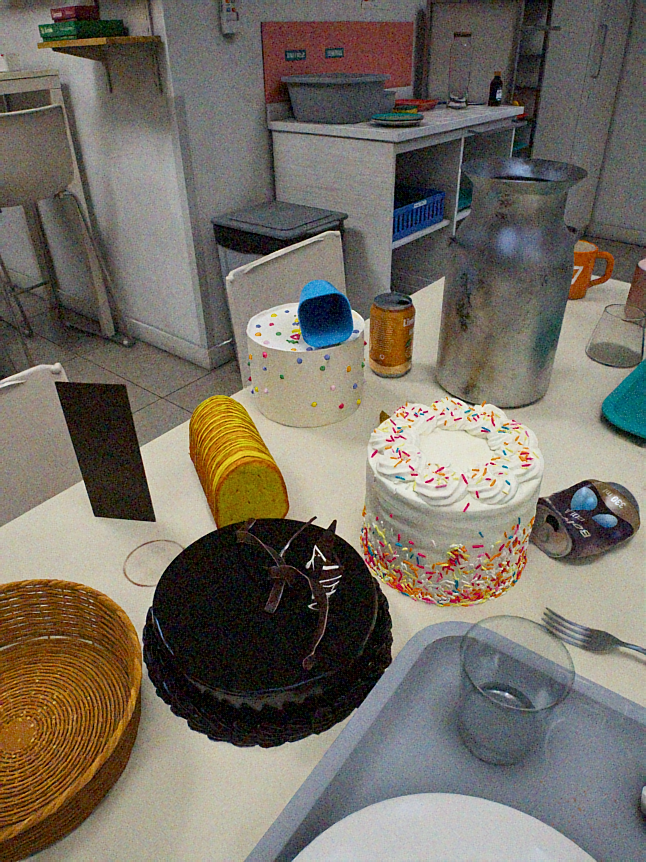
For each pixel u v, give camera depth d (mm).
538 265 702
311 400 761
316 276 1314
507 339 753
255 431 650
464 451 546
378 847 365
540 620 529
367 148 2035
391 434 549
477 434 562
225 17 1914
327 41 2325
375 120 2027
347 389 777
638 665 487
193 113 1986
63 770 423
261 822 396
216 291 2361
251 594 503
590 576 569
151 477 711
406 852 365
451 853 364
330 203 2245
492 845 364
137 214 2328
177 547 614
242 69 2072
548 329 757
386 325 842
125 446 593
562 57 3065
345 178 2150
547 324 751
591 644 501
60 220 2738
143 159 2150
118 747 393
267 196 2390
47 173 2099
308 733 446
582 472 701
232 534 563
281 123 2205
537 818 389
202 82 1968
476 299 743
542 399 838
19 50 2336
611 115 3514
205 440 638
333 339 731
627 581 562
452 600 541
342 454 741
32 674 488
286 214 2130
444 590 535
